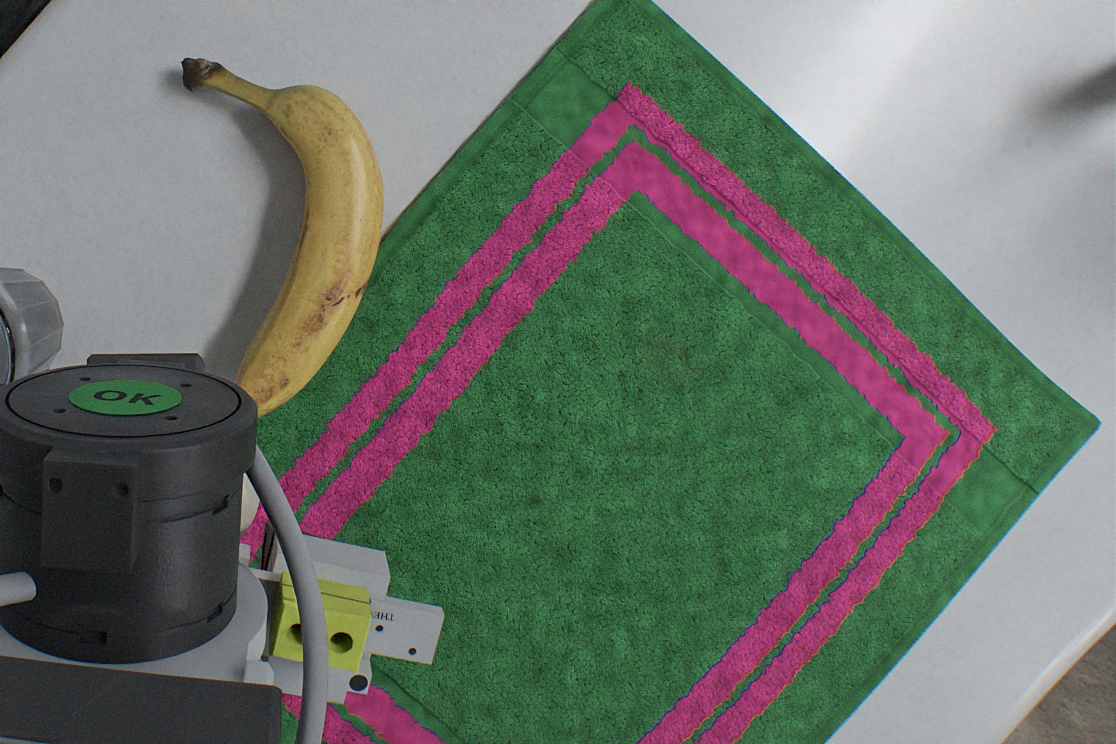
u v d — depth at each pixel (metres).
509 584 0.461
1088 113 0.470
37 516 0.201
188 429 0.205
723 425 0.463
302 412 0.465
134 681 0.170
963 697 0.461
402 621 0.348
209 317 0.471
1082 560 0.463
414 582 0.462
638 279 0.465
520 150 0.468
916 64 0.472
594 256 0.466
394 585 0.462
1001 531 0.459
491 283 0.466
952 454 0.461
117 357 0.300
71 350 0.471
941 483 0.460
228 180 0.473
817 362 0.463
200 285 0.471
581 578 0.461
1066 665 0.463
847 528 0.460
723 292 0.465
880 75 0.472
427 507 0.463
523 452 0.463
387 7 0.475
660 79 0.469
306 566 0.235
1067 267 0.467
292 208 0.472
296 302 0.436
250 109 0.474
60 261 0.472
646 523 0.461
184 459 0.199
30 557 0.202
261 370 0.434
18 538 0.204
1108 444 0.464
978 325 0.463
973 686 0.461
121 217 0.473
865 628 0.458
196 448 0.200
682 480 0.462
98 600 0.199
